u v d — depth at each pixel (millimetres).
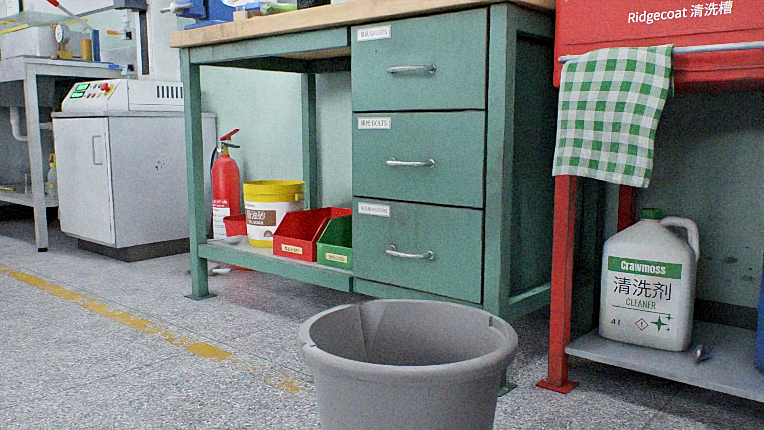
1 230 3398
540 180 1490
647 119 1105
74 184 2697
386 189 1479
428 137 1384
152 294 2113
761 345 1199
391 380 696
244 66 2119
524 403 1285
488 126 1282
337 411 762
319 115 2413
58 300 2040
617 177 1146
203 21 1861
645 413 1241
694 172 1564
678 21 1111
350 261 1653
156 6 2757
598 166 1177
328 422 786
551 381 1365
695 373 1198
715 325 1486
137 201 2593
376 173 1495
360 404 735
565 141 1201
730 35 1061
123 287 2204
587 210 1683
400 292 1509
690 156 1566
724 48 1020
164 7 2786
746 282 1514
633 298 1342
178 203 2738
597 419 1215
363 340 957
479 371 718
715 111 1519
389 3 1377
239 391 1343
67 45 3051
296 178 2538
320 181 2448
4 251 2832
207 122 2811
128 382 1389
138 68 2862
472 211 1329
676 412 1245
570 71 1182
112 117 2482
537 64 1426
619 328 1367
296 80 2477
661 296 1309
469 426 753
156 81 2648
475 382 740
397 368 699
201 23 1839
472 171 1318
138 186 2591
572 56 1188
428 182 1397
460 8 1306
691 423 1199
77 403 1284
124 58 3293
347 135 2327
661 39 1133
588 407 1267
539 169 1481
